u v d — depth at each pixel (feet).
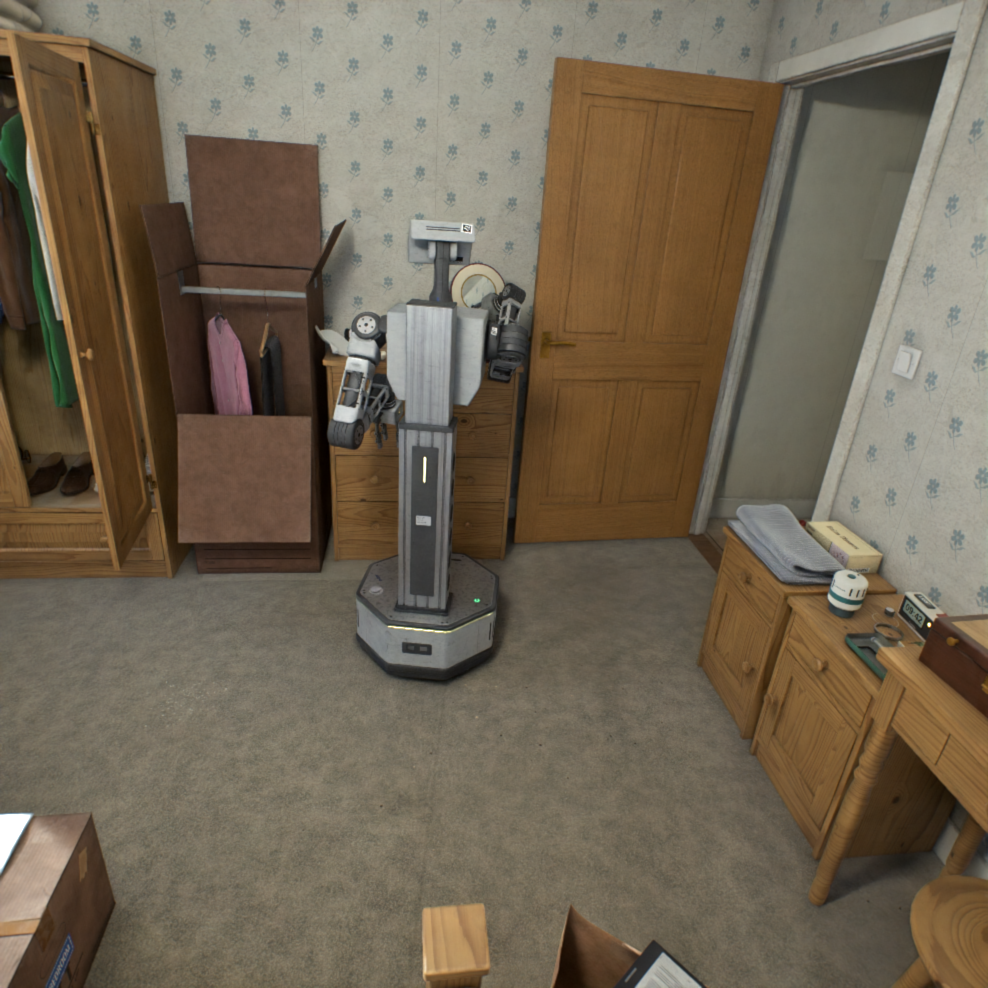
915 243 6.197
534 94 8.739
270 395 9.047
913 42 6.185
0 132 7.152
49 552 8.564
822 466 11.728
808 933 5.117
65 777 5.951
